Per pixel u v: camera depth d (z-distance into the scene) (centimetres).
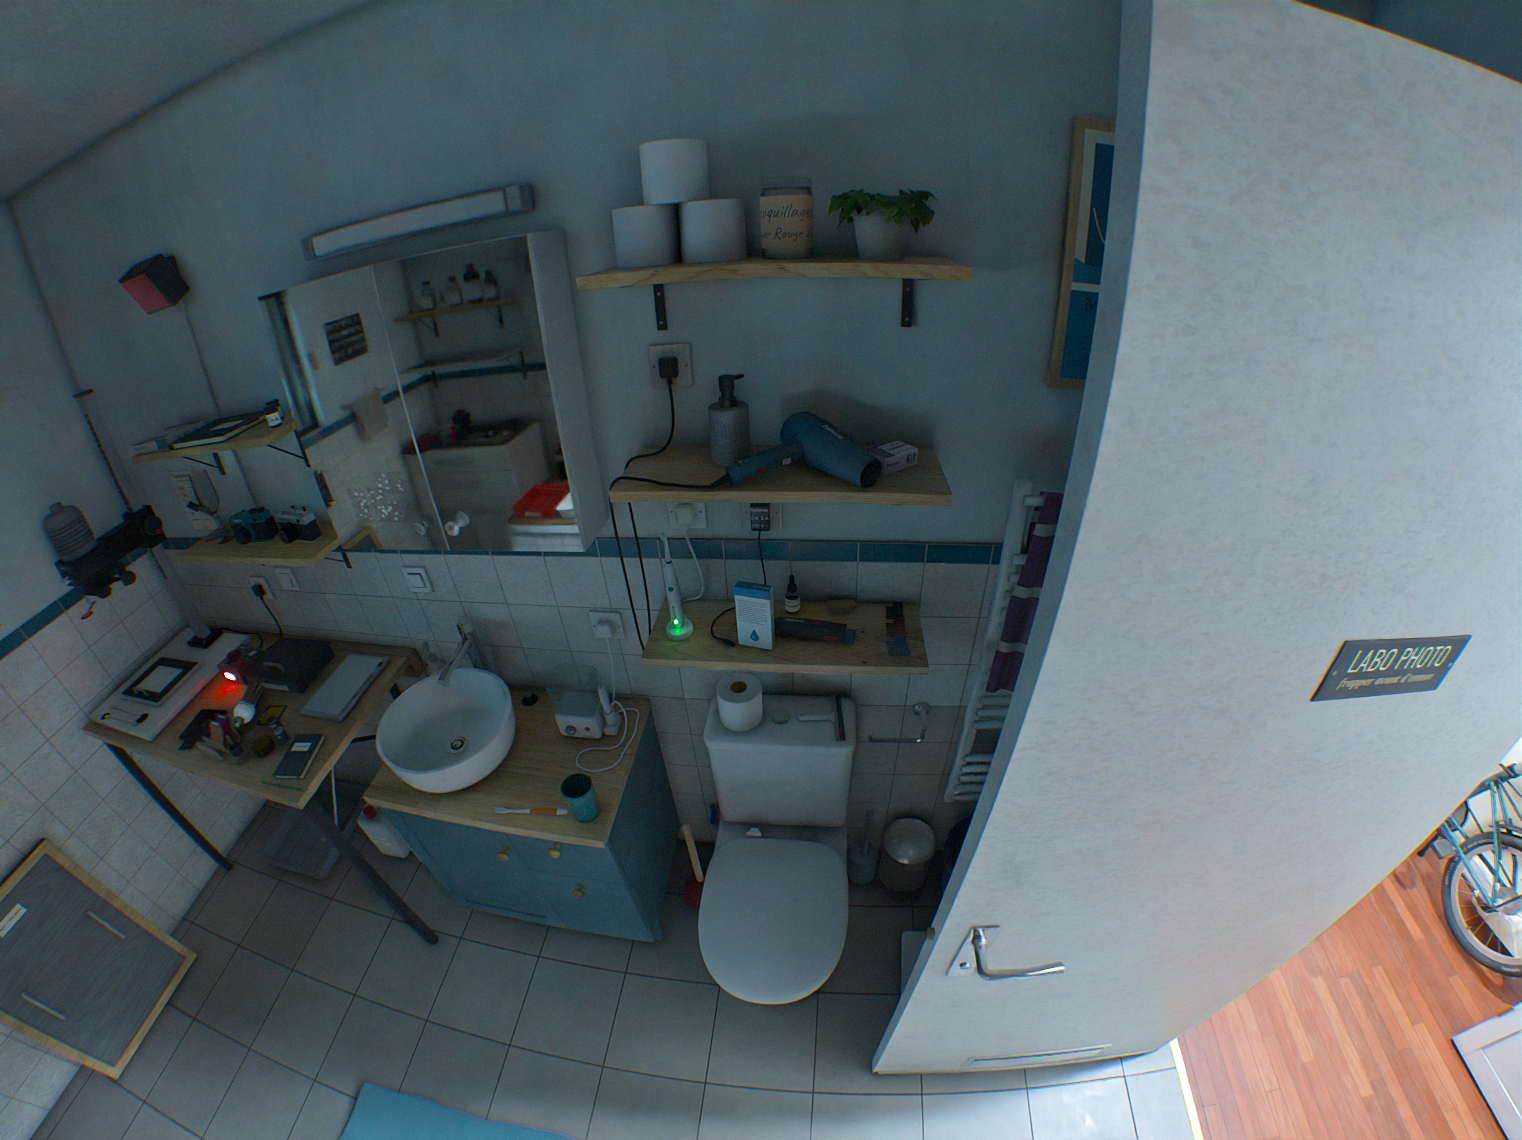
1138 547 38.5
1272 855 61.0
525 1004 144.9
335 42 75.3
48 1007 85.5
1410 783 52.4
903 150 85.9
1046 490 117.4
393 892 142.0
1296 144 22.9
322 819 119.2
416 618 152.3
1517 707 44.3
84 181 85.1
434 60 78.9
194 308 105.4
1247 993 129.2
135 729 119.6
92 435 113.2
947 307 100.0
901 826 172.9
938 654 142.4
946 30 73.9
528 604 145.0
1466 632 39.3
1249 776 51.7
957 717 153.9
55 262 96.3
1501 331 25.2
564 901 146.7
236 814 182.0
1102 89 75.4
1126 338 31.0
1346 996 118.5
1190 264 28.0
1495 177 20.3
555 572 138.7
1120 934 73.3
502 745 133.1
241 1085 106.3
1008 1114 115.5
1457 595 37.2
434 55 78.4
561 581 140.0
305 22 70.4
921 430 113.3
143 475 134.9
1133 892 65.6
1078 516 38.4
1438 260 24.1
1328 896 69.1
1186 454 34.4
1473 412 28.7
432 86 81.6
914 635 124.7
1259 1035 117.6
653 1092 125.6
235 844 178.5
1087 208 85.8
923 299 99.7
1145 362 31.6
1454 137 20.0
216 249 97.5
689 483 103.0
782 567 132.4
